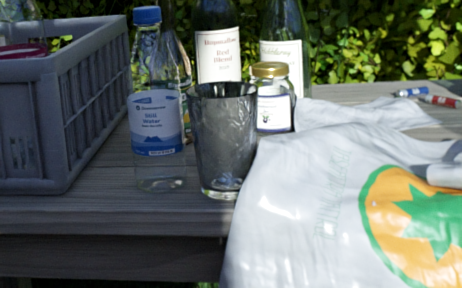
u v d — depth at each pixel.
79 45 0.774
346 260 0.588
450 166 0.606
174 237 0.691
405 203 0.597
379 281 0.575
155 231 0.653
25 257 0.739
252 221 0.621
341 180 0.639
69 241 0.722
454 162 0.632
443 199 0.594
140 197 0.685
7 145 0.713
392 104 0.893
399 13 1.795
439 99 0.908
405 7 1.672
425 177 0.652
